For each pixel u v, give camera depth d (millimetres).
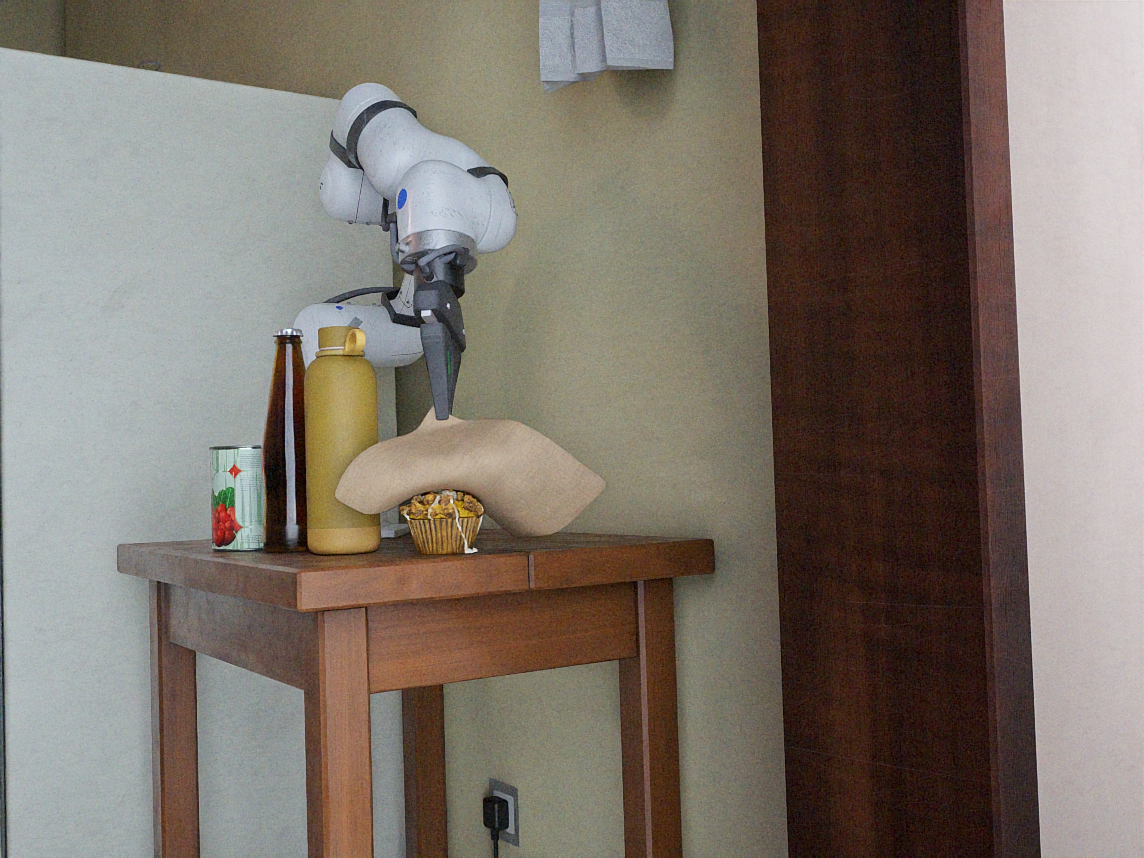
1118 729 742
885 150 722
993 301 678
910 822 710
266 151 1662
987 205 679
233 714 1601
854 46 742
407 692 1631
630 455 1361
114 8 3401
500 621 1109
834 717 761
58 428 1497
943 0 686
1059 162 736
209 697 1585
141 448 1551
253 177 1650
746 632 1200
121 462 1537
